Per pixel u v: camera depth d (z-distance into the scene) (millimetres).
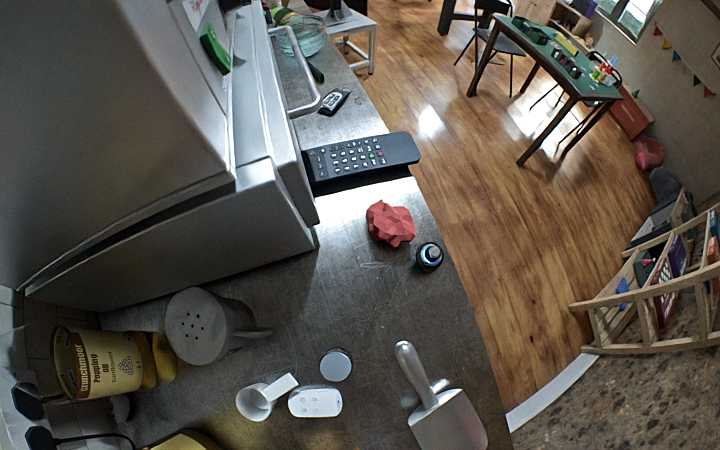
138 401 210
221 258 219
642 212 1311
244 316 239
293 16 445
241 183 141
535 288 1141
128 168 83
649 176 1488
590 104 1146
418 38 2033
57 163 53
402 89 1691
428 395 211
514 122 1598
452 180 1391
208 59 109
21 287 85
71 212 78
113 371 133
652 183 1406
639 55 1100
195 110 85
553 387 856
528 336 1045
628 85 1523
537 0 1952
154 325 258
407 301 277
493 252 1227
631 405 335
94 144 61
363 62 1623
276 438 213
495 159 1455
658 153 1326
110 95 50
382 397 235
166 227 138
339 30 1275
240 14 253
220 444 202
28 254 71
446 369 245
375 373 247
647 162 1336
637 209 1322
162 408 212
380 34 2048
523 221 1292
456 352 252
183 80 75
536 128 1589
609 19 1272
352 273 290
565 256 1201
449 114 1597
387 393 237
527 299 1122
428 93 1679
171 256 177
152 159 87
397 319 269
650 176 1442
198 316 186
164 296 275
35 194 51
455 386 236
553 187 1383
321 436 216
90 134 56
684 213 645
